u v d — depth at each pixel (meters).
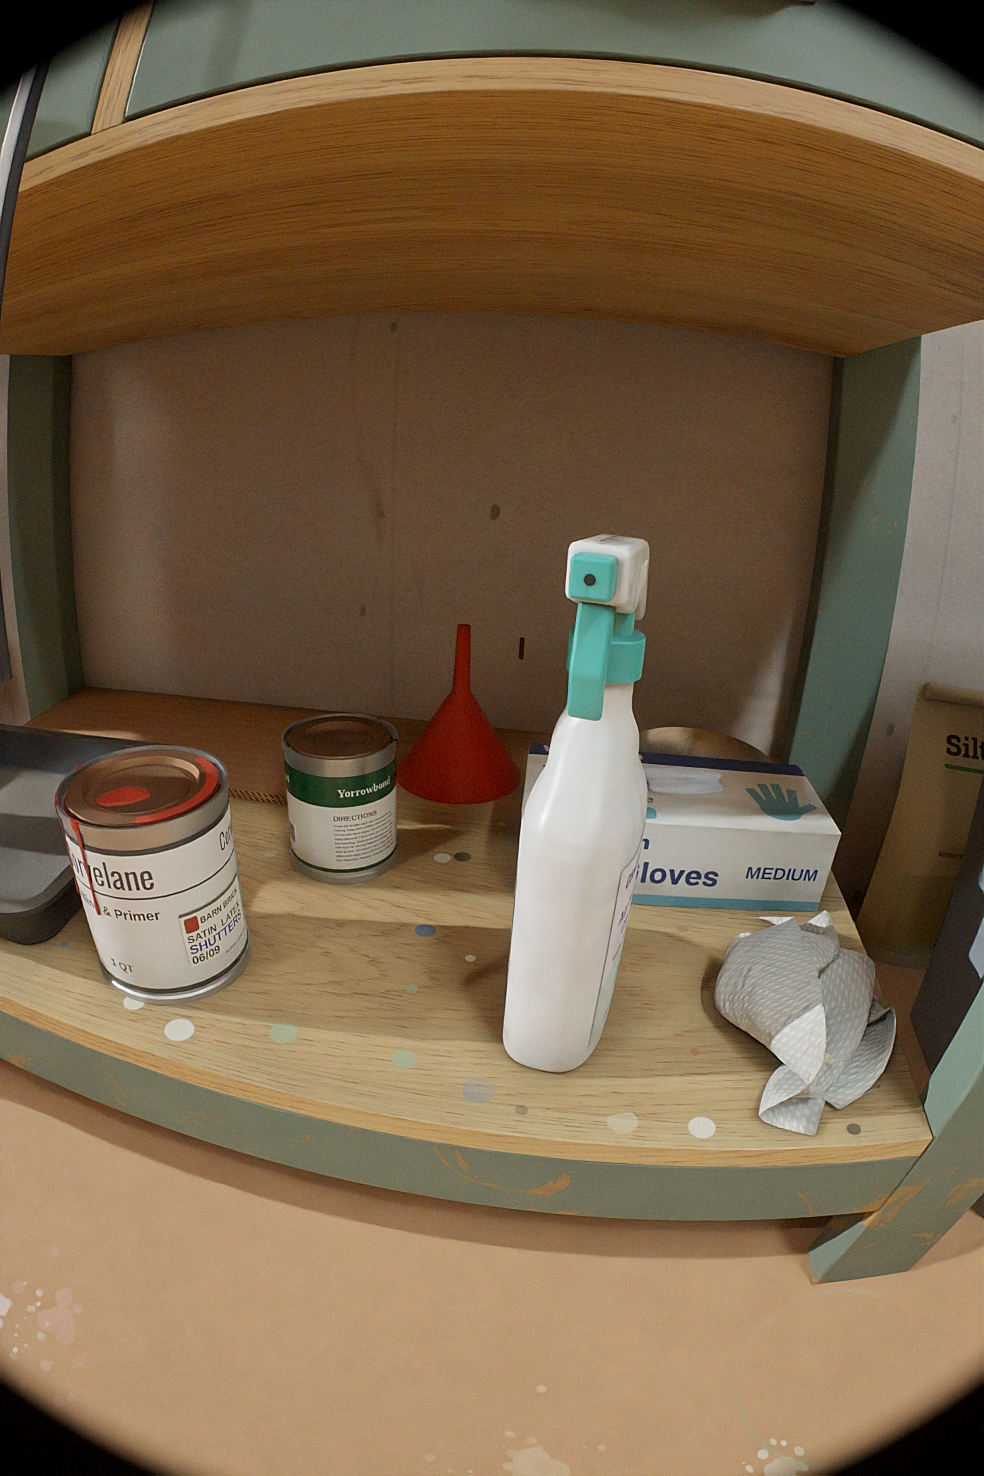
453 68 0.160
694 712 0.786
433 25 0.151
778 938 0.418
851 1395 0.281
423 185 0.262
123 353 0.706
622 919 0.346
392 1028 0.396
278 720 0.785
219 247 0.343
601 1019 0.371
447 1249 0.432
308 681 0.837
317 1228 0.438
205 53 0.158
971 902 0.556
